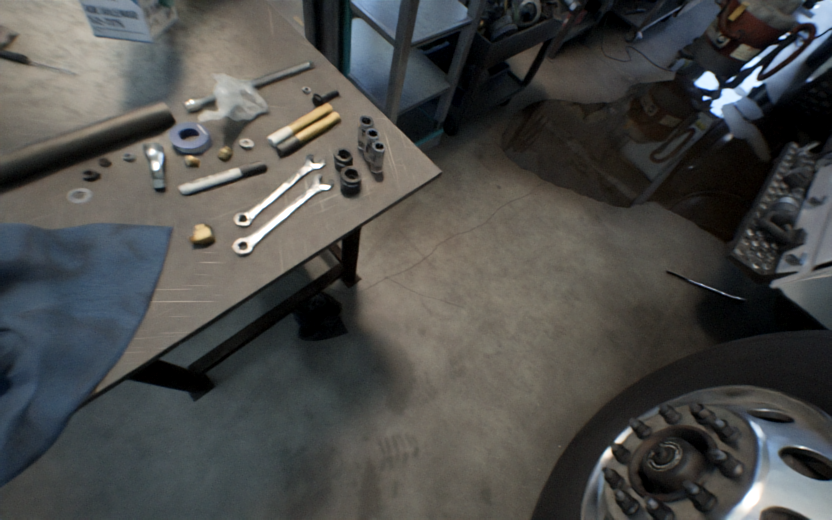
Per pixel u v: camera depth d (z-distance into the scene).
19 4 0.570
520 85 1.936
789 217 1.277
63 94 0.515
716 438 0.743
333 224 0.521
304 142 0.577
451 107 1.725
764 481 0.611
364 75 1.315
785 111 2.733
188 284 0.437
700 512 0.641
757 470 0.626
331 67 0.672
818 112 2.518
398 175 0.591
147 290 0.417
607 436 1.095
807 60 3.394
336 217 0.528
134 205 0.465
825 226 1.193
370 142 0.546
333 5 1.087
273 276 0.466
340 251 1.248
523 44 1.481
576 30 2.345
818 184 1.498
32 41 0.544
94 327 0.389
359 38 1.406
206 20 0.651
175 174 0.499
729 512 0.605
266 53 0.649
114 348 0.385
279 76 0.619
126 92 0.541
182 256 0.450
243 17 0.678
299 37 0.690
